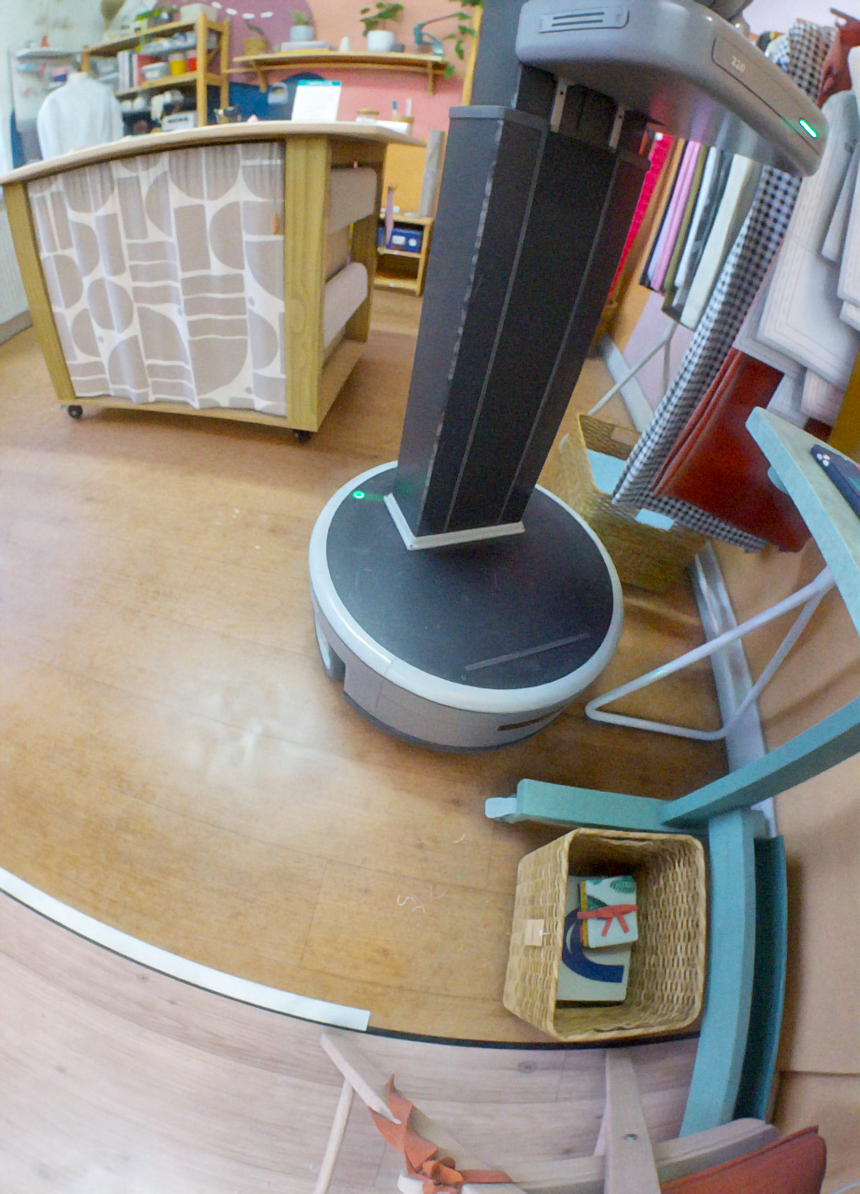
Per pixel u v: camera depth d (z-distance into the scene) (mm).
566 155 332
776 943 449
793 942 483
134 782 780
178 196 809
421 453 696
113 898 650
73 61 1246
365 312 1605
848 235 233
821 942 421
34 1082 414
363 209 1128
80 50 1159
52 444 1377
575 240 422
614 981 559
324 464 1355
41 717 829
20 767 761
